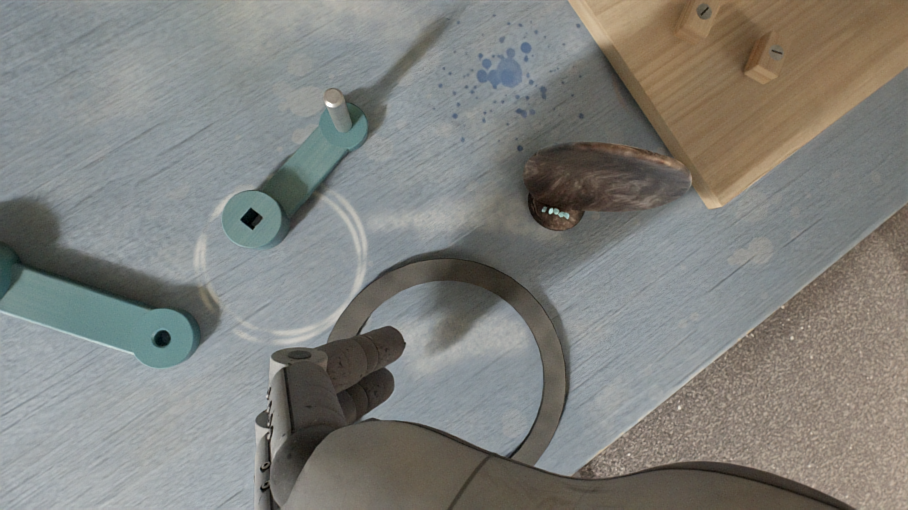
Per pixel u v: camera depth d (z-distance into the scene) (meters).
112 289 0.219
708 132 0.249
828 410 1.250
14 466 0.210
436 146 0.242
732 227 0.261
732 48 0.253
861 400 1.264
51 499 0.211
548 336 0.240
